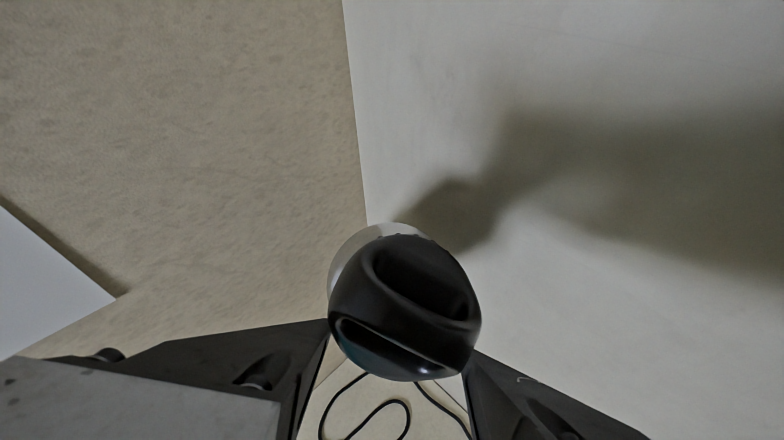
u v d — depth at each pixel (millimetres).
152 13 145
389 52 203
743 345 146
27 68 126
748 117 106
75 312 183
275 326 92
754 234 122
